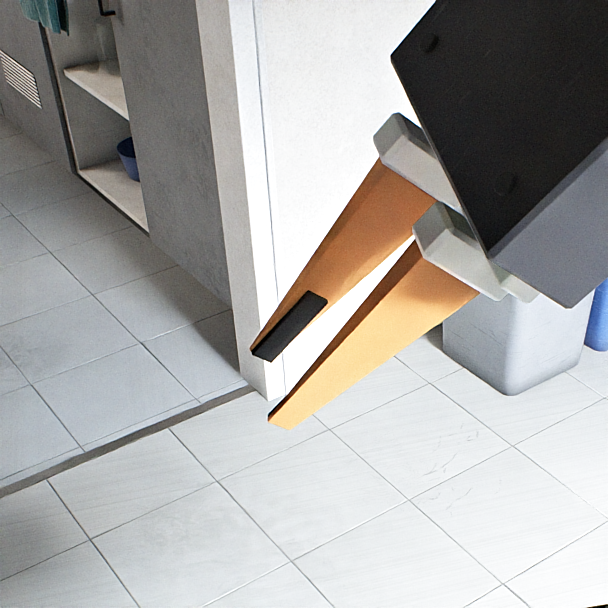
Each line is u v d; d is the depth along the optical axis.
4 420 2.320
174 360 2.497
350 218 0.302
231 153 1.989
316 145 2.054
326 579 1.932
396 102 2.118
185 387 2.412
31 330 2.608
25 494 2.126
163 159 2.485
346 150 2.108
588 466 2.175
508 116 0.249
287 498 2.108
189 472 2.174
